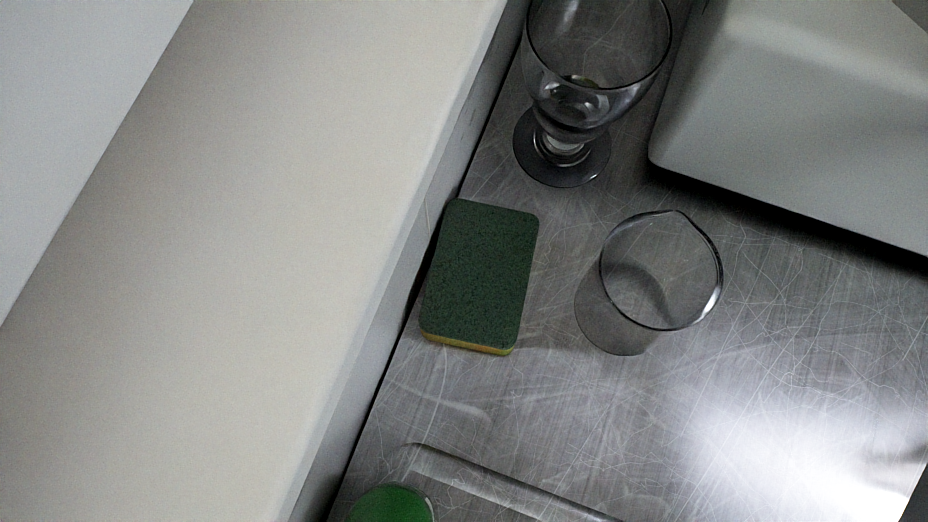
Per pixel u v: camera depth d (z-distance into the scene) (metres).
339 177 0.204
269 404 0.184
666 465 0.442
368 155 0.207
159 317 0.190
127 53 0.178
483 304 0.439
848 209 0.447
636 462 0.442
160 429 0.181
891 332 0.472
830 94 0.354
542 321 0.469
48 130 0.161
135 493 0.176
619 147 0.511
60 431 0.181
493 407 0.451
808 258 0.487
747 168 0.445
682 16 0.547
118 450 0.179
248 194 0.202
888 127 0.361
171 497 0.176
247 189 0.203
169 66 0.215
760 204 0.499
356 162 0.206
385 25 0.221
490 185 0.500
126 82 0.182
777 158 0.423
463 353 0.462
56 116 0.162
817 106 0.366
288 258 0.196
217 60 0.216
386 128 0.210
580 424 0.449
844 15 0.338
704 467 0.442
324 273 0.195
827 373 0.462
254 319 0.191
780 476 0.441
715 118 0.408
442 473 0.434
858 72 0.335
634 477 0.439
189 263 0.195
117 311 0.191
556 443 0.445
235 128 0.209
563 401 0.453
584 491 0.436
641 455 0.444
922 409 0.456
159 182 0.203
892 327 0.473
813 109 0.370
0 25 0.139
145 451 0.179
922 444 0.449
